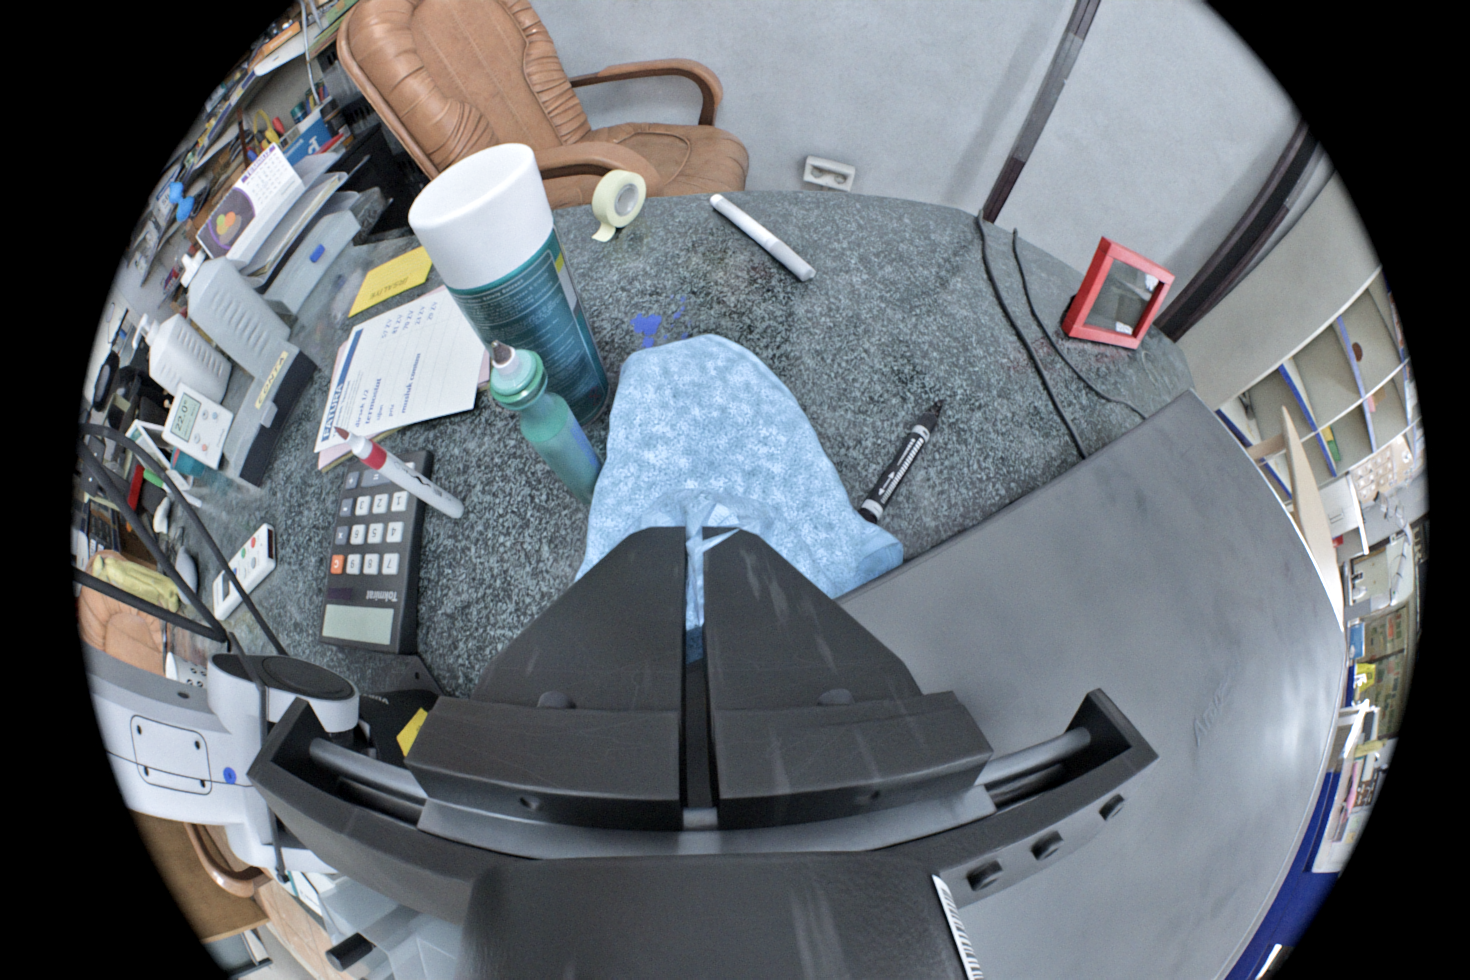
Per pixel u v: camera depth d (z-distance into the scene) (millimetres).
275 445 261
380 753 140
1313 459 655
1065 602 121
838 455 294
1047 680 107
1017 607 123
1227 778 65
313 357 293
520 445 281
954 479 297
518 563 260
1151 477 146
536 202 133
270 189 208
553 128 732
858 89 741
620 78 701
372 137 525
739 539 112
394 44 189
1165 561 121
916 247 365
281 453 261
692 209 356
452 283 140
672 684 63
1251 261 433
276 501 248
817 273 340
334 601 220
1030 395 327
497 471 274
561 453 201
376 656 231
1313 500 411
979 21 410
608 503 238
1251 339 586
